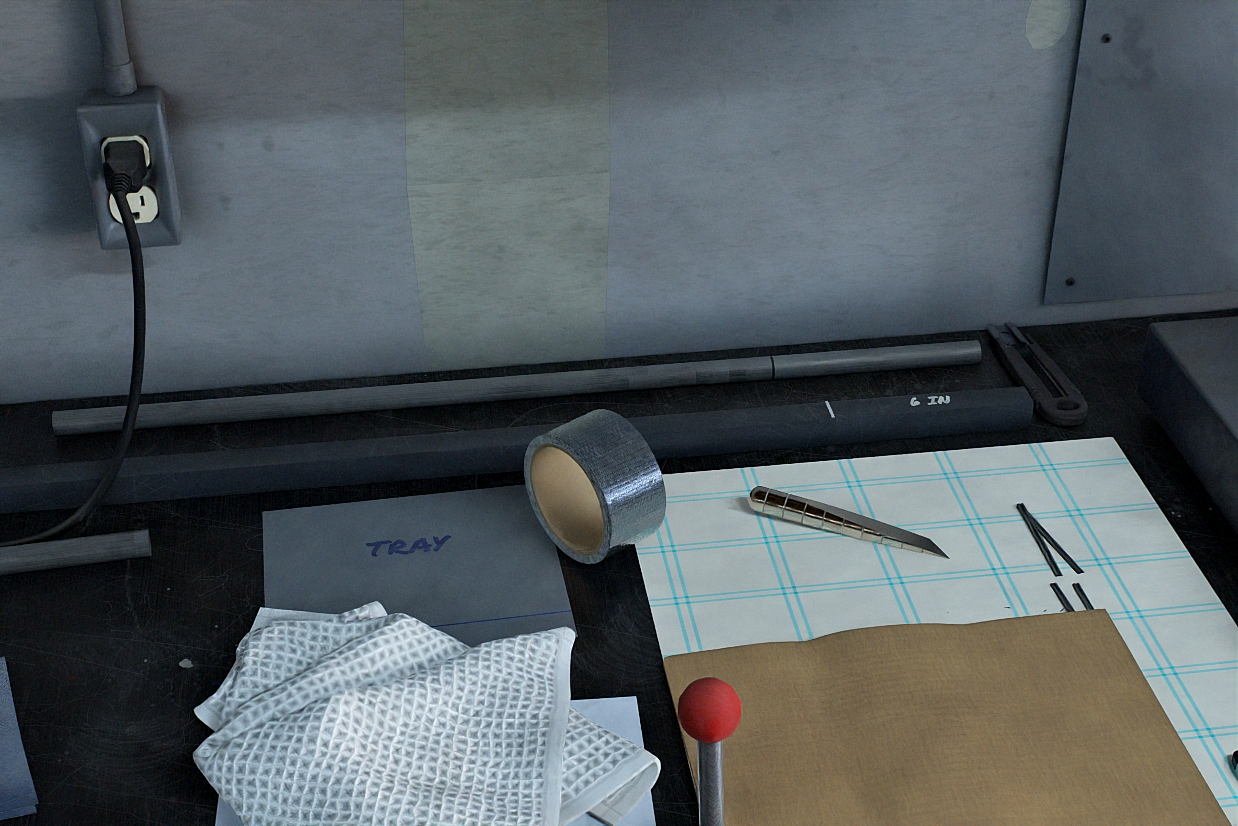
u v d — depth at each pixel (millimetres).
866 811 1057
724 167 1417
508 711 1108
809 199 1442
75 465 1319
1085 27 1387
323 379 1470
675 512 1309
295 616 1210
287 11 1303
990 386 1450
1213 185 1478
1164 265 1513
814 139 1415
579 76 1359
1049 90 1420
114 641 1196
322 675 1109
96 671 1171
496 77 1350
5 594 1237
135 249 1245
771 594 1231
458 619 1211
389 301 1440
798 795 1064
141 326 1269
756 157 1416
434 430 1401
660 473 1230
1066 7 1383
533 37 1338
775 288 1482
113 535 1260
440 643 1155
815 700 1135
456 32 1328
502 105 1363
